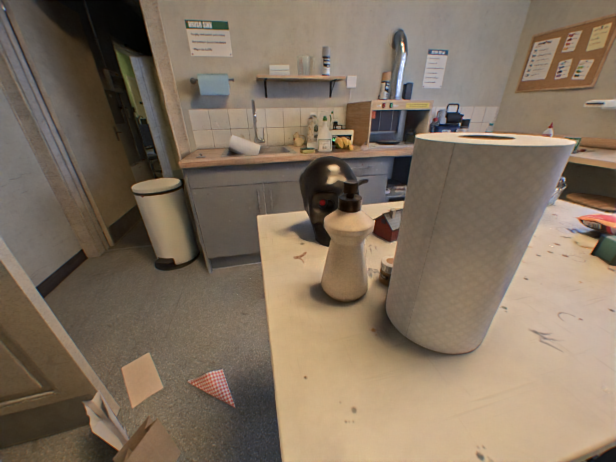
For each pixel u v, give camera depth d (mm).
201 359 1245
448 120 2092
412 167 243
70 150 1930
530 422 210
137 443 773
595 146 1775
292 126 2088
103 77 2748
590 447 192
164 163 4626
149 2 1536
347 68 1988
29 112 1636
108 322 1478
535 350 274
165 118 4292
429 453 192
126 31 3442
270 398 1067
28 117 1651
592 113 1781
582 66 1792
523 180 178
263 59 1831
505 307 335
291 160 1619
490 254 209
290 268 432
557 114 1994
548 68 2003
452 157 194
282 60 1862
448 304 244
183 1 1584
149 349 1302
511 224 195
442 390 237
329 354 276
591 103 1318
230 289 1746
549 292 361
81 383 871
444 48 2086
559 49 1914
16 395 829
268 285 390
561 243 494
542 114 2099
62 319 1503
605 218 501
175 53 1696
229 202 1692
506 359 265
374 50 1972
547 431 203
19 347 744
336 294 340
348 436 204
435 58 2105
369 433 206
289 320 323
